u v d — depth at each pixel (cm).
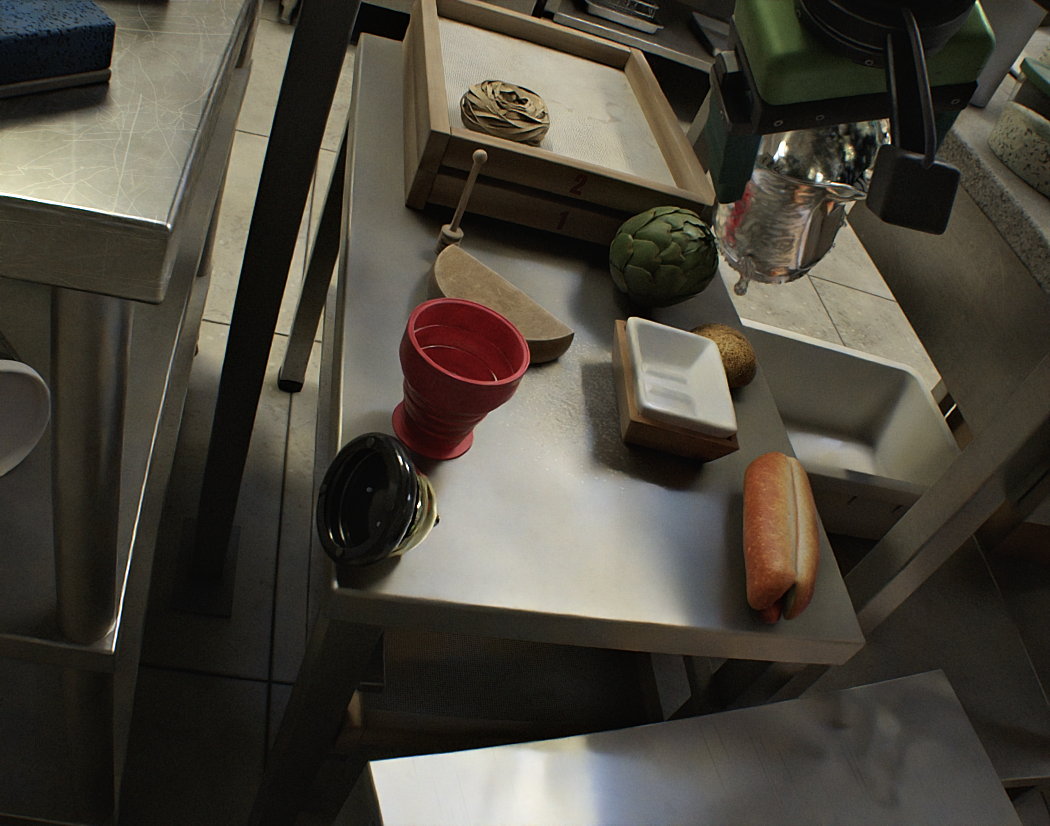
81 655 56.1
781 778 67.5
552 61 111.3
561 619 60.7
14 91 35.6
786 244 47.2
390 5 236.6
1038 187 65.7
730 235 49.0
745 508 69.8
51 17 35.7
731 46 36.9
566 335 77.0
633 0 261.1
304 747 75.1
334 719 71.7
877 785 69.8
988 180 64.7
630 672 89.3
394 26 268.8
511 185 88.8
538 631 61.5
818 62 31.8
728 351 83.3
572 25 257.2
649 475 73.1
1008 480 64.5
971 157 66.7
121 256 33.9
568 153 94.2
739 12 34.1
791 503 68.4
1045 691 130.4
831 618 68.9
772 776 67.4
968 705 122.8
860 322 237.2
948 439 141.3
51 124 35.4
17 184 32.1
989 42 31.2
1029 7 70.8
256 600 121.8
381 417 67.6
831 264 255.5
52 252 33.3
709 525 71.5
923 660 126.2
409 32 109.9
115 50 41.1
